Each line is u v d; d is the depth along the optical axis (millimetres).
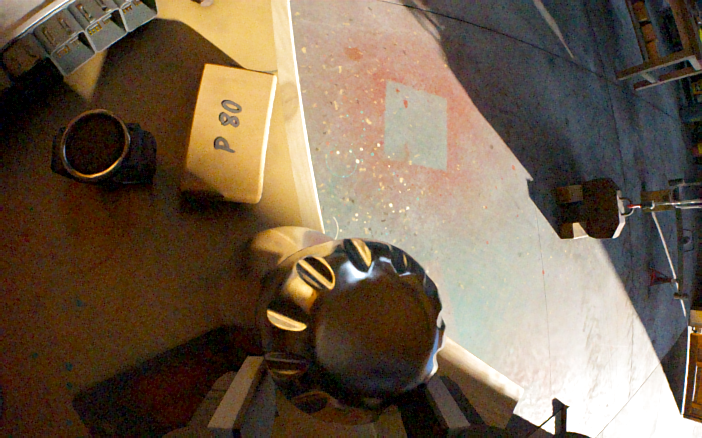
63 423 162
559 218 1867
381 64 1153
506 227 1611
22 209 137
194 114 184
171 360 211
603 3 2249
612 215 1715
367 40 1105
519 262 1686
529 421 1886
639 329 2800
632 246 2544
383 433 528
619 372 2612
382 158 1206
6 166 124
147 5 156
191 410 220
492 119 1506
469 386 627
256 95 206
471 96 1421
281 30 229
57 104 140
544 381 1925
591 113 2058
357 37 1080
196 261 221
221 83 190
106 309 183
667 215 3141
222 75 189
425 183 1324
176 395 213
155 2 150
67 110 145
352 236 1173
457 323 1484
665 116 3151
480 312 1558
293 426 275
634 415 3034
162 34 175
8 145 122
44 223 149
